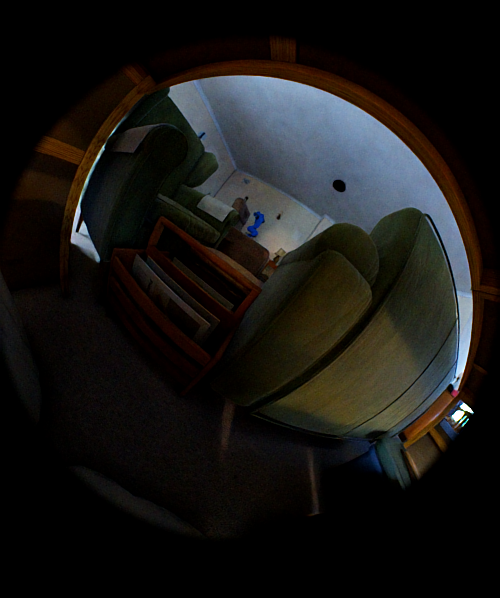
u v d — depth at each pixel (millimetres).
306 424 219
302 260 254
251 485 105
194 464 123
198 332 259
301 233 3052
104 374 170
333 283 155
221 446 198
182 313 258
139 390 212
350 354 168
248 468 155
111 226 194
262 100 606
